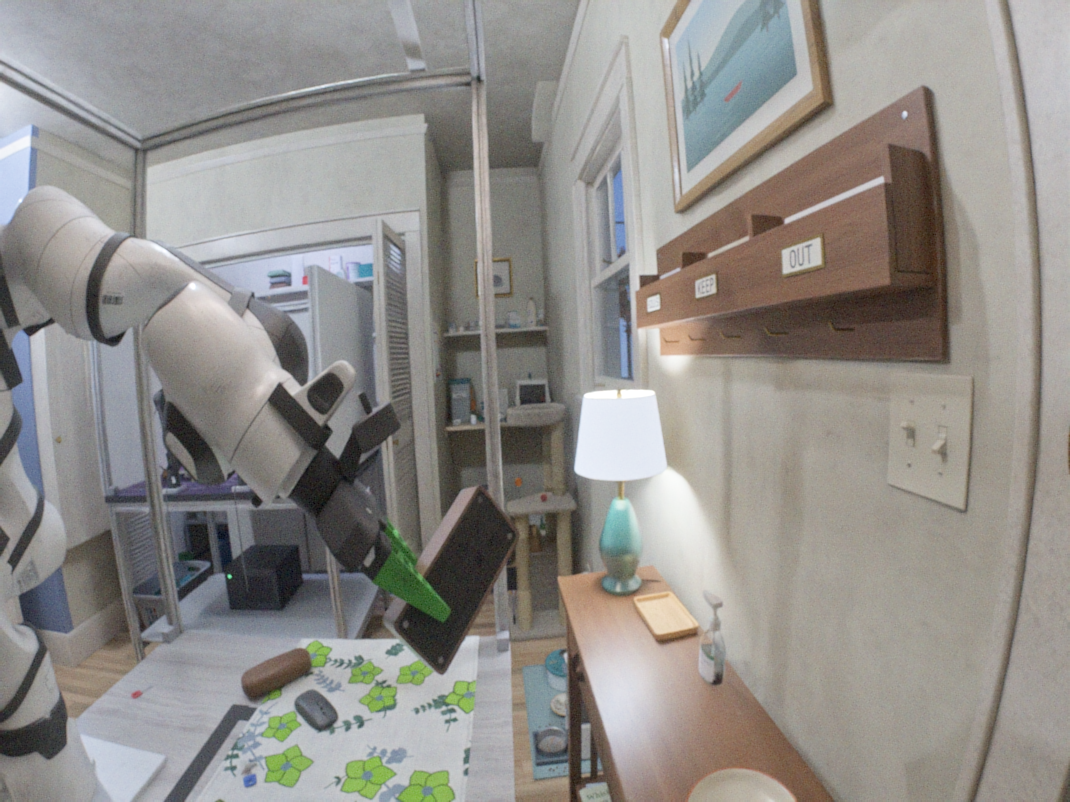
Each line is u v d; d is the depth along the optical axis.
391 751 0.683
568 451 3.037
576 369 2.612
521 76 2.494
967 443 0.352
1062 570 0.237
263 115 0.884
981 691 0.302
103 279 0.386
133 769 0.554
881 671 0.469
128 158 2.504
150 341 0.323
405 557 0.412
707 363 0.985
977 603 0.336
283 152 2.775
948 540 0.379
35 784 0.404
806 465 0.644
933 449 0.386
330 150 2.805
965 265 0.345
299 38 1.898
